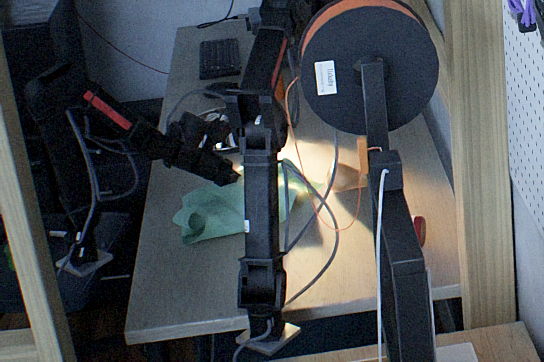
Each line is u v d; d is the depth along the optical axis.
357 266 2.117
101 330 3.176
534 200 1.607
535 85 1.510
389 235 1.329
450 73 1.825
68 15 3.255
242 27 3.538
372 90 1.490
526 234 1.819
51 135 2.020
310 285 1.905
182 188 2.460
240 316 1.963
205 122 2.233
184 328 1.943
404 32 1.504
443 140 2.735
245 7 3.700
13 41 2.941
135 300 2.019
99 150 3.204
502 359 1.752
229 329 1.965
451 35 1.765
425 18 2.612
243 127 1.844
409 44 1.512
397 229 1.342
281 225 2.283
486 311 1.953
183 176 2.518
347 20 1.478
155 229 2.281
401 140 2.665
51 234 2.796
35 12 3.033
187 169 2.231
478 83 1.798
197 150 2.225
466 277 1.930
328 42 1.483
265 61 1.867
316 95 1.509
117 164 3.141
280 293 1.850
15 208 1.555
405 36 1.506
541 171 1.536
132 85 3.698
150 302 2.012
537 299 1.791
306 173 2.513
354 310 2.011
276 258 1.857
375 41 1.499
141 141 2.144
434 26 2.553
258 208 1.848
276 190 1.875
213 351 2.273
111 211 3.164
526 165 1.635
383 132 1.514
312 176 2.497
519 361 1.745
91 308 3.290
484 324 1.962
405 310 1.294
